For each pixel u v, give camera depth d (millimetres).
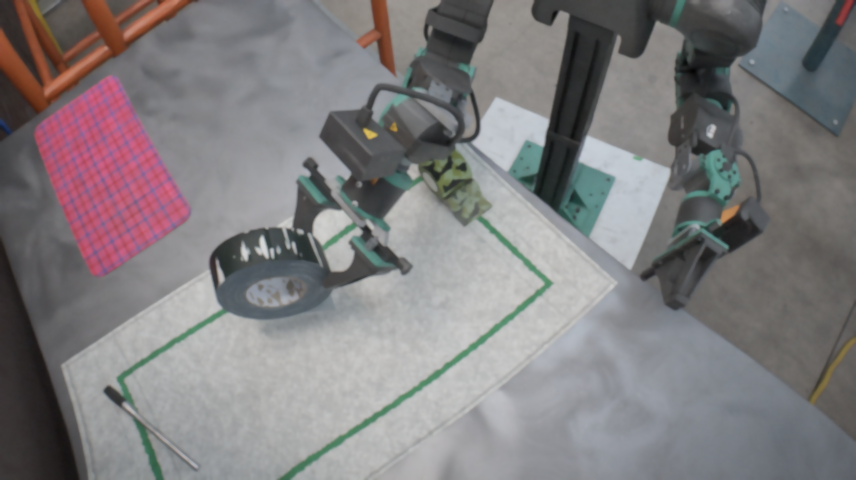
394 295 717
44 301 658
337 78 955
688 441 559
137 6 1857
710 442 555
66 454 563
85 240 730
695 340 654
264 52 989
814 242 1573
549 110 1971
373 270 562
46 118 875
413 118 603
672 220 1685
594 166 1313
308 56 984
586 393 618
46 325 636
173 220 772
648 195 1257
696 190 691
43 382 606
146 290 692
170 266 723
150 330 649
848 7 1533
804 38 2143
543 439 577
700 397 596
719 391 598
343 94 935
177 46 995
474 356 659
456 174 790
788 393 585
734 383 603
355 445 569
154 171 825
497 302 710
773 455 541
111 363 610
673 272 604
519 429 588
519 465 554
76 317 648
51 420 575
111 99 910
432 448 571
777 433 555
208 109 909
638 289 715
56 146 837
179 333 653
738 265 1558
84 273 695
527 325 687
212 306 687
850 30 2174
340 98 930
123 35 1118
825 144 1820
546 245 765
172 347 637
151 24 1155
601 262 746
